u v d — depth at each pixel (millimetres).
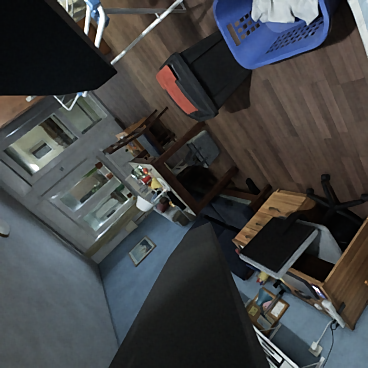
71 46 56
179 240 4196
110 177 5295
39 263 3279
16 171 4663
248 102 1945
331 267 2111
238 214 2723
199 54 1473
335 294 1620
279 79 1571
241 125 2245
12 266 2696
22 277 2677
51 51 55
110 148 2901
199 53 1472
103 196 5433
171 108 3021
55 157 4938
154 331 60
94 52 62
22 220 4058
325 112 1510
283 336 2040
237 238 2372
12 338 1863
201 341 51
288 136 1909
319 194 2177
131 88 3458
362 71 1187
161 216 5402
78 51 59
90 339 2737
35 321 2249
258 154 2403
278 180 2497
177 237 4312
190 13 1682
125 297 3872
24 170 4707
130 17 2211
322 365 1733
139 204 2521
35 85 63
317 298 1728
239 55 1338
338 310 1646
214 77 1550
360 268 1733
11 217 3791
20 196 4656
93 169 5139
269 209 2396
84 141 5168
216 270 66
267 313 2269
